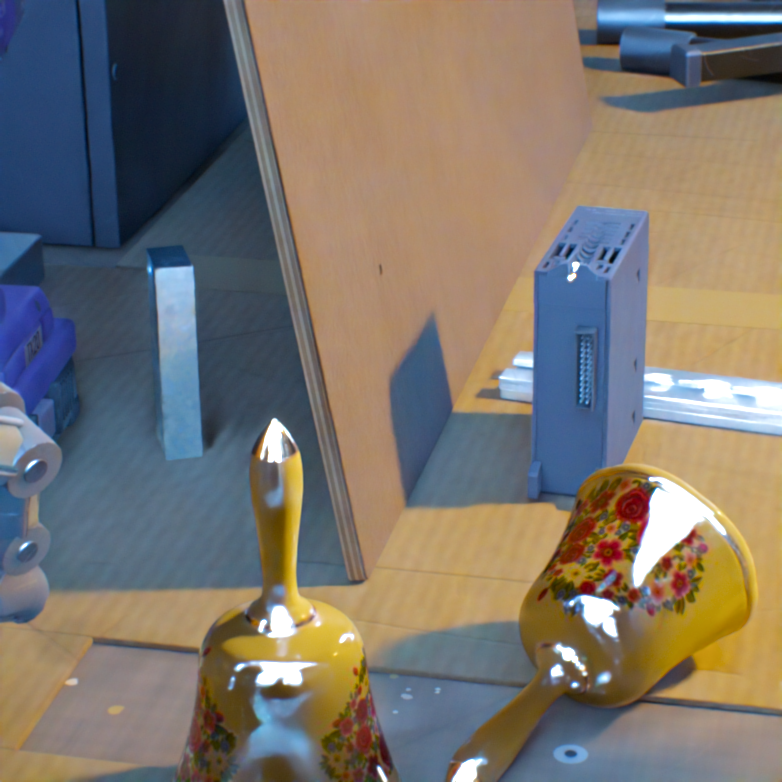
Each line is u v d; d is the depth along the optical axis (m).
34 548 0.594
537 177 1.271
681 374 1.056
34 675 0.835
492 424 1.033
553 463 0.958
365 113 0.949
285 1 0.858
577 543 0.801
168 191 1.330
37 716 0.809
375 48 0.973
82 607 0.881
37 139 1.240
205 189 1.348
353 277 0.912
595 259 0.939
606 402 0.941
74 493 0.974
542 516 0.948
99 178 1.240
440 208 1.056
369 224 0.940
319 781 0.722
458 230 1.085
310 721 0.717
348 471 0.882
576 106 1.401
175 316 0.978
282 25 0.852
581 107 1.417
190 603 0.883
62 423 1.004
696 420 1.030
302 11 0.878
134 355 1.114
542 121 1.298
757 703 0.810
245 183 1.357
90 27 1.208
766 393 1.042
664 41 1.545
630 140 1.426
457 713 0.812
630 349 0.981
